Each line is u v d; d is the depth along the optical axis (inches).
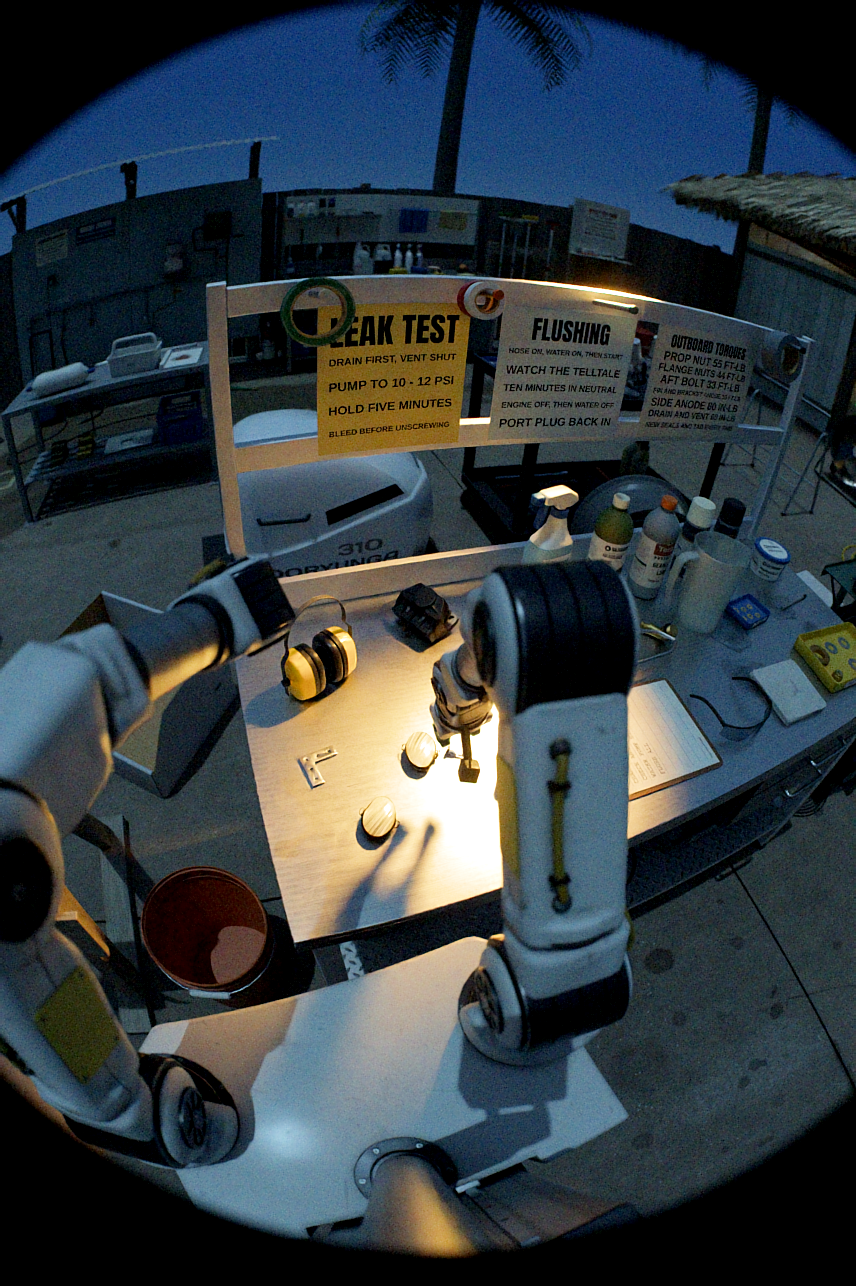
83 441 115.36
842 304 177.79
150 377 102.81
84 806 9.05
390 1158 12.15
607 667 12.39
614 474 128.11
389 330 34.03
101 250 141.68
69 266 139.56
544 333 37.55
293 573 91.46
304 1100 14.26
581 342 38.88
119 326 164.91
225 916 52.48
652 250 221.82
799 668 44.55
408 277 31.97
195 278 164.28
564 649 12.11
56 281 140.80
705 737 38.97
